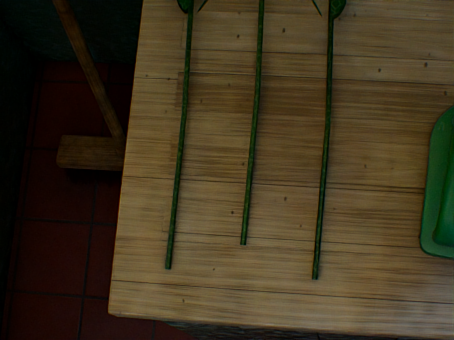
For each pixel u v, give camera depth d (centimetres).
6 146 185.2
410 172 94.2
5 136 184.4
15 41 186.5
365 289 92.0
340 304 92.0
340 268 92.8
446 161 90.5
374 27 98.4
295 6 100.2
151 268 95.1
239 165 96.5
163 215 96.3
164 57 100.5
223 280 93.9
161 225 96.1
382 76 97.1
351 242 93.2
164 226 95.9
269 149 96.5
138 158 98.1
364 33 98.4
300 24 99.5
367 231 93.3
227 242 94.7
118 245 96.1
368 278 92.2
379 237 93.0
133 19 173.8
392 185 94.1
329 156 95.6
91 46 189.7
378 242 92.9
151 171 97.6
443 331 90.1
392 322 90.9
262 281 93.4
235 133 97.5
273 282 93.3
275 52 99.1
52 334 186.1
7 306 188.6
